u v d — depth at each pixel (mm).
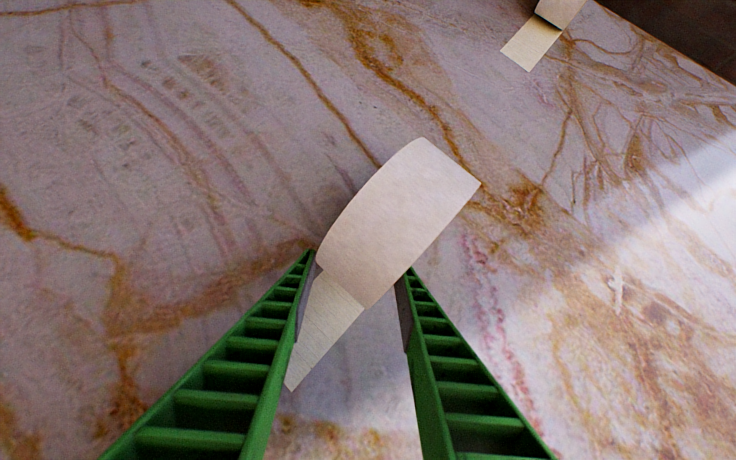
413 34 278
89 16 235
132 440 63
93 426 145
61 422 144
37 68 212
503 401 82
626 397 184
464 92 260
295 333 110
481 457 67
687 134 279
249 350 90
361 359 172
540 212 225
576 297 204
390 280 120
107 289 167
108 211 183
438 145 235
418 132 237
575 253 216
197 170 200
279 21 261
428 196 118
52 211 178
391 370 172
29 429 141
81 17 234
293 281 125
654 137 272
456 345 101
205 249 182
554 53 296
